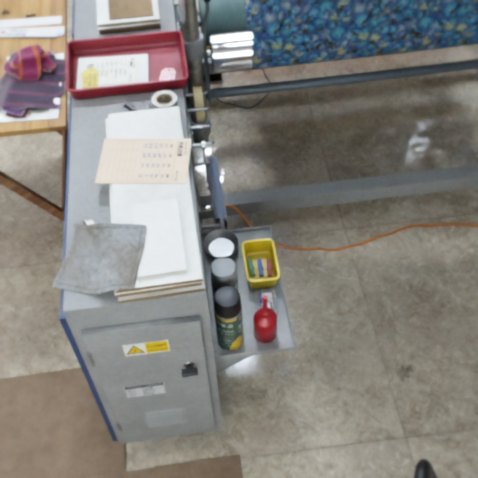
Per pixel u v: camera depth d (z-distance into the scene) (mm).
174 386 1673
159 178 1559
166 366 1589
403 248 2439
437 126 2828
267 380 2131
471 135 2788
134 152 1614
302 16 2038
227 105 2953
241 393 2107
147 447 2011
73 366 2184
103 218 1542
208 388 1705
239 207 2397
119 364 1554
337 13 2047
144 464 1980
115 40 1911
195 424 1862
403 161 2709
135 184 1551
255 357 2183
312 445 1999
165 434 1887
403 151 2744
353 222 2521
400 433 2015
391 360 2163
